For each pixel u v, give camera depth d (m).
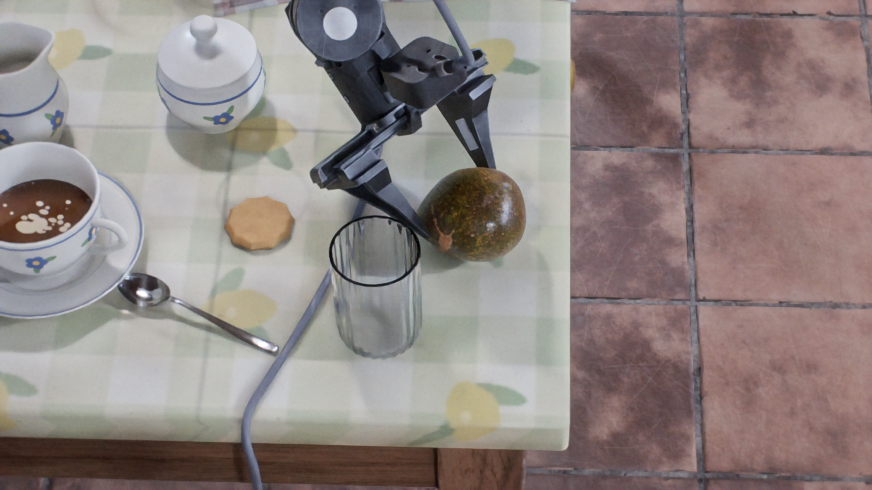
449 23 1.413
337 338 1.548
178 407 1.511
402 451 1.631
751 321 2.506
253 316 1.562
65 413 1.510
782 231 2.593
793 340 2.487
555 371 1.526
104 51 1.739
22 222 1.573
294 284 1.580
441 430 1.505
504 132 1.675
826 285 2.539
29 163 1.589
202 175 1.651
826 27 2.816
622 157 2.675
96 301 1.573
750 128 2.703
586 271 2.558
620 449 2.394
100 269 1.572
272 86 1.711
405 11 1.763
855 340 2.486
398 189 1.639
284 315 1.562
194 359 1.538
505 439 1.511
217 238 1.610
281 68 1.723
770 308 2.518
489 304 1.566
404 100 1.478
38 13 1.768
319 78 1.716
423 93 1.459
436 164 1.654
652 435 2.406
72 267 1.586
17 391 1.522
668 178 2.651
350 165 1.513
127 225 1.596
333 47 1.456
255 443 1.630
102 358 1.539
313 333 1.551
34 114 1.620
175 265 1.594
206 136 1.677
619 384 2.451
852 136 2.691
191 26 1.613
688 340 2.491
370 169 1.514
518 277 1.581
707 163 2.665
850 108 2.722
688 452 2.390
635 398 2.438
